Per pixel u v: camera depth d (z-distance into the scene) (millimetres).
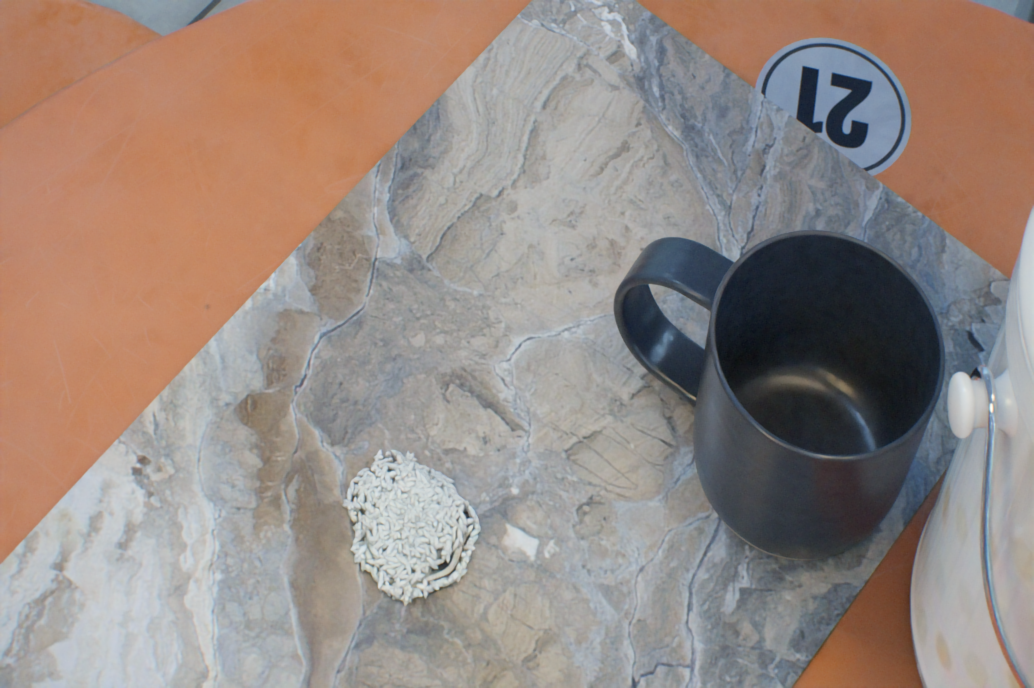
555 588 925
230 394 957
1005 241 1030
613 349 983
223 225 999
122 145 1016
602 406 969
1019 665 817
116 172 1009
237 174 1013
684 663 914
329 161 1021
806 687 914
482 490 945
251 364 965
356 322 979
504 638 913
